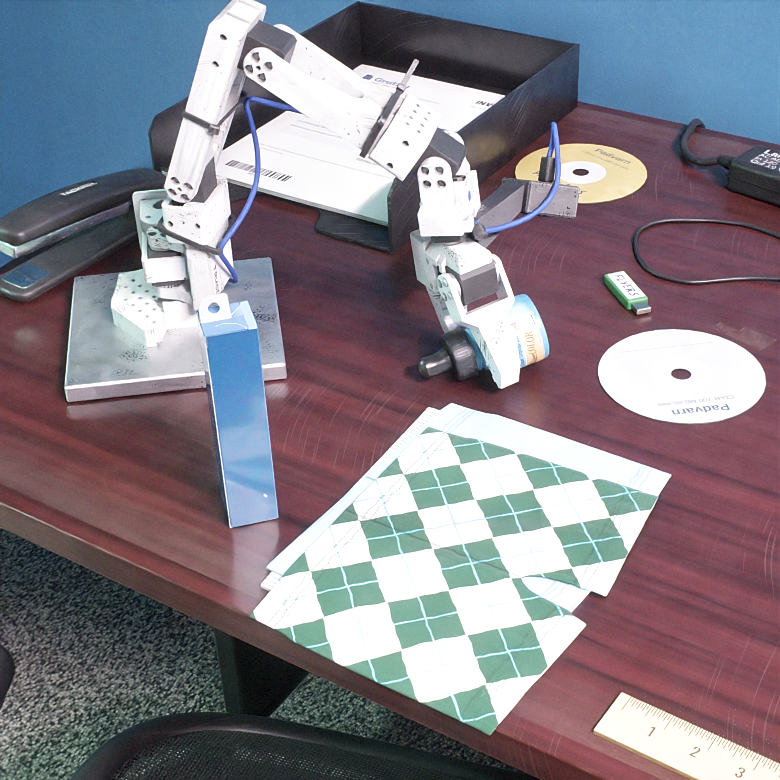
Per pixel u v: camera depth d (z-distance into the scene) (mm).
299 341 1098
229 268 1060
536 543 887
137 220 1117
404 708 812
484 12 1477
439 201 961
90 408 1035
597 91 1451
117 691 1807
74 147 1946
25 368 1081
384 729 1740
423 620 835
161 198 1109
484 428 989
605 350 1072
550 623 830
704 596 853
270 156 1343
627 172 1307
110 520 931
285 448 988
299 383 1051
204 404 1034
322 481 956
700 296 1130
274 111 1440
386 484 940
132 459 984
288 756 1238
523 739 769
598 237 1213
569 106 1415
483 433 985
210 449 990
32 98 1943
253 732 1231
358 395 1036
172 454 987
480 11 1479
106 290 1143
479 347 1010
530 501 921
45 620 1917
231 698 1584
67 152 1960
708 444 974
